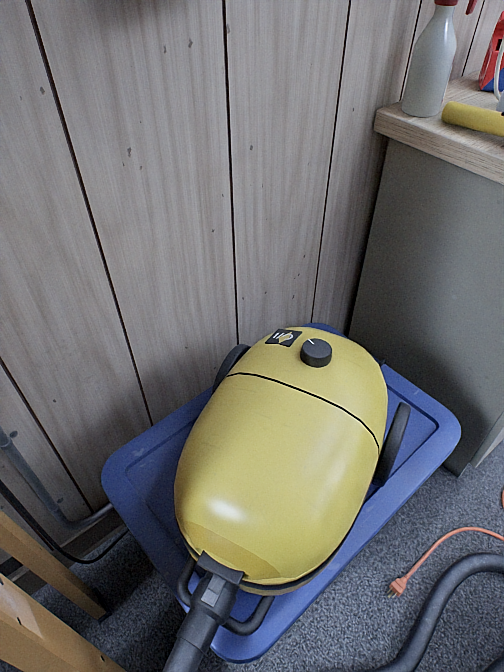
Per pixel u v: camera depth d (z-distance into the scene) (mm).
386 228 1002
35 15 450
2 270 573
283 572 569
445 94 896
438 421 879
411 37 811
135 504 772
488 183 782
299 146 784
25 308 623
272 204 822
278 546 554
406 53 826
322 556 585
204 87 609
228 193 741
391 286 1070
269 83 672
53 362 705
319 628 975
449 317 980
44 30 462
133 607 1004
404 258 1001
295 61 680
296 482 578
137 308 754
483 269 865
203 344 924
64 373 732
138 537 735
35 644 480
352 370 700
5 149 499
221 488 582
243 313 952
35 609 542
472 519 1129
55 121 516
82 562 927
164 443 857
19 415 721
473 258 870
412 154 869
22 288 603
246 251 849
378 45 770
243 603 676
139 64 539
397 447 703
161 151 621
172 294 788
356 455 624
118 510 766
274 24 623
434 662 933
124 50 520
